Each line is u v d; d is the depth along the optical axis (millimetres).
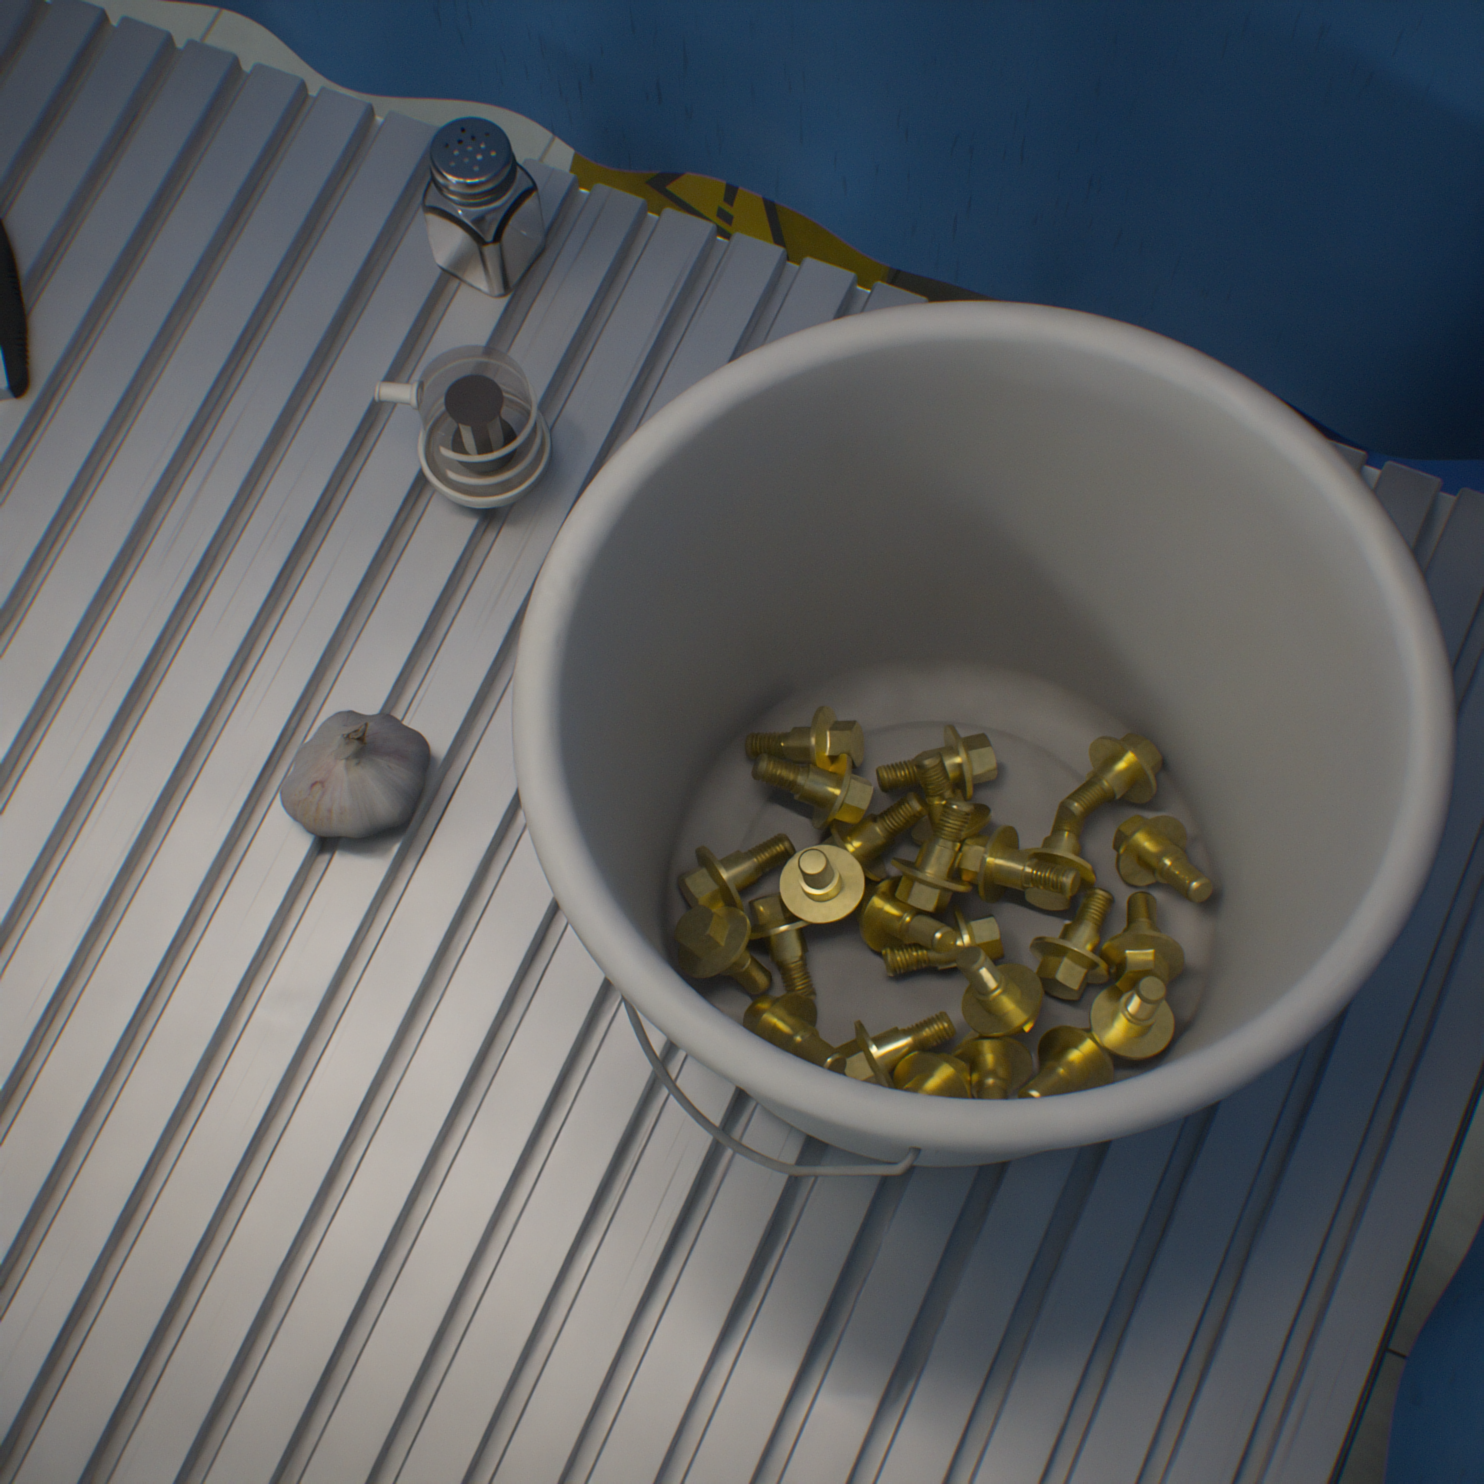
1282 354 1206
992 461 1025
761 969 1141
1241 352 1224
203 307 1262
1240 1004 998
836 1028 1146
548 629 913
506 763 1191
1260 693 1046
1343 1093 1141
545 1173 1134
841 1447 1098
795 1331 1113
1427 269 1081
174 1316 1129
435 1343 1114
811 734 1151
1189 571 1038
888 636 1164
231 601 1216
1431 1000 1165
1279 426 933
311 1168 1136
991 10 1053
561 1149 1137
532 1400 1105
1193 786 1151
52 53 1305
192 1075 1149
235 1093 1146
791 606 1104
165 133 1291
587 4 1157
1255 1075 868
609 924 881
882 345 949
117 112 1295
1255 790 1081
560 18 1176
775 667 1147
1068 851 1145
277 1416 1104
